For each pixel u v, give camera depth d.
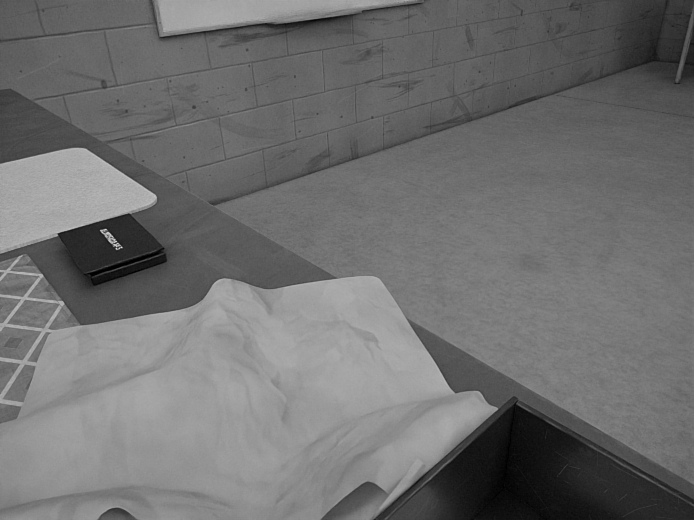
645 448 1.253
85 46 1.995
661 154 2.921
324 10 2.584
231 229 0.635
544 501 0.292
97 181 0.781
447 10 3.127
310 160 2.858
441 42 3.186
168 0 2.115
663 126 3.344
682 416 1.331
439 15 3.100
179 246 0.603
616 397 1.395
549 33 3.857
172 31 2.163
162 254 0.568
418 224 2.310
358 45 2.801
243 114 2.511
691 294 1.778
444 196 2.555
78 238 0.593
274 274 0.542
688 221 2.229
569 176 2.705
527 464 0.292
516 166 2.856
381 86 3.001
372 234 2.247
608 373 1.473
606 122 3.466
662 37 4.968
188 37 2.226
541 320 1.691
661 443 1.263
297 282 0.527
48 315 0.494
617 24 4.428
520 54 3.722
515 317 1.710
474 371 0.407
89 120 2.092
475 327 1.674
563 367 1.501
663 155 2.906
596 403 1.380
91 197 0.729
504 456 0.298
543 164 2.865
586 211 2.351
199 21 2.221
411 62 3.085
